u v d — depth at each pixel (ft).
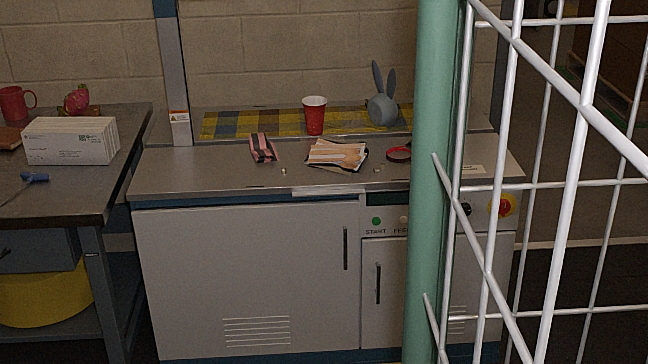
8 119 7.375
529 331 8.009
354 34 7.583
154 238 6.121
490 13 1.067
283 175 6.119
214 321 6.632
